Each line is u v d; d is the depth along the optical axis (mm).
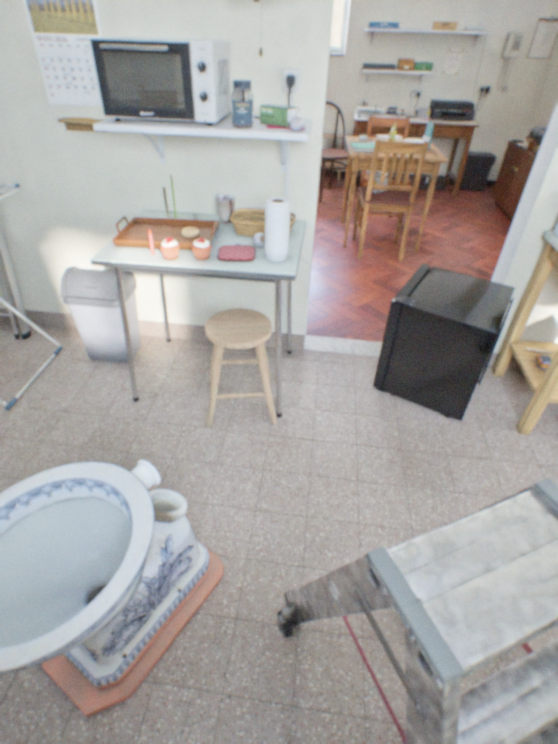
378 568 702
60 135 1960
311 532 1600
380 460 1877
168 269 1633
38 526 1096
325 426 2030
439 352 1915
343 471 1826
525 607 676
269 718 1163
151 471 1119
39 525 1097
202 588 1408
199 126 1578
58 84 1830
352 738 1135
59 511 1122
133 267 1647
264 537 1581
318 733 1141
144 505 1018
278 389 1969
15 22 1719
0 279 2304
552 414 2128
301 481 1781
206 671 1245
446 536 769
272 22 1612
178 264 1627
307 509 1679
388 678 1242
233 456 1876
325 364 2405
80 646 1163
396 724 851
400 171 3105
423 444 1955
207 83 1479
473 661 616
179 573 1321
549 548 755
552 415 2123
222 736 1132
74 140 1965
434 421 2072
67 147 1988
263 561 1510
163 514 1216
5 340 2517
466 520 795
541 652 827
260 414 2083
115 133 1924
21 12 1696
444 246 3782
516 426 2050
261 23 1618
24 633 966
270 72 1709
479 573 717
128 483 1065
